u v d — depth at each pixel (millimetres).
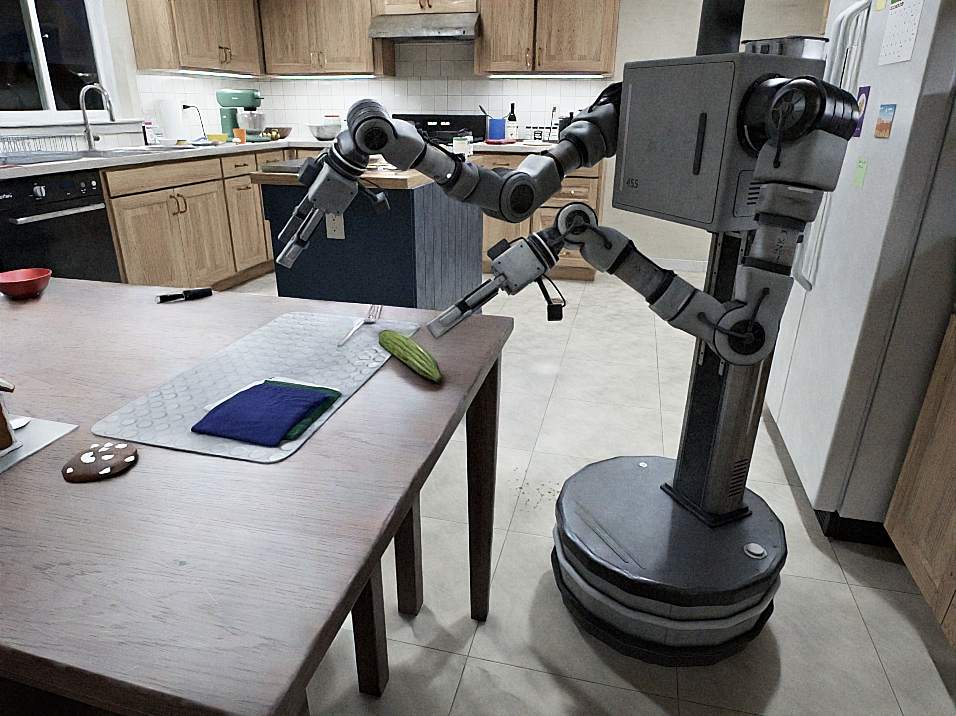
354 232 2222
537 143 4153
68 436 750
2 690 738
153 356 996
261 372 935
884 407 1533
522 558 1647
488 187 1074
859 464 1604
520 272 915
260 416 766
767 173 881
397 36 4098
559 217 929
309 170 954
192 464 695
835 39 1715
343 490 653
